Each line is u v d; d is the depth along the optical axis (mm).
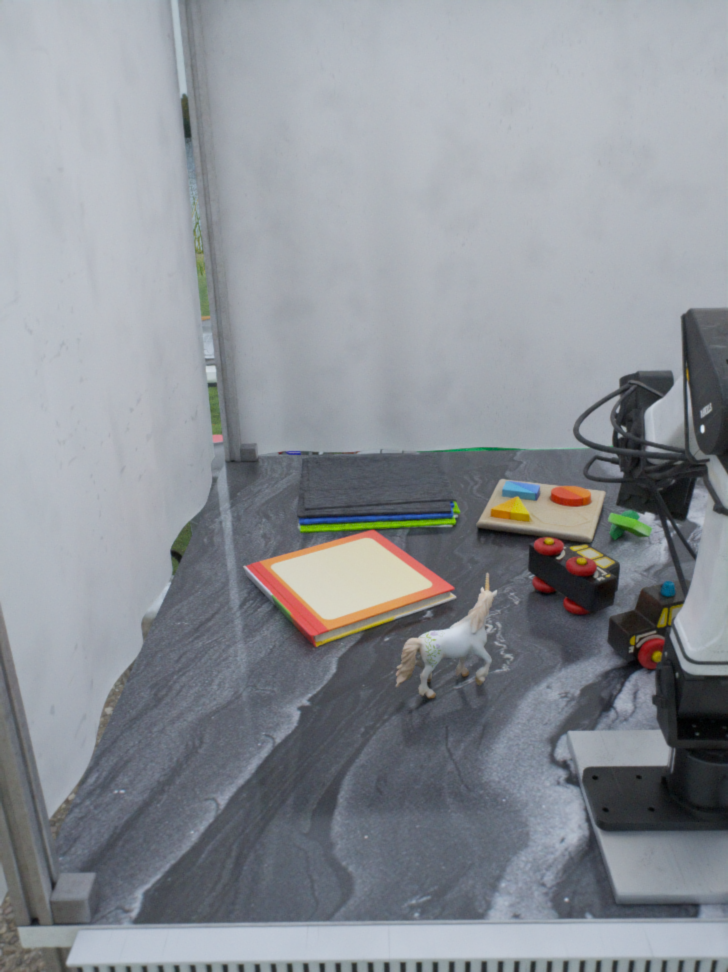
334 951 668
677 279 1534
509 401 1617
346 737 892
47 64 822
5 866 669
